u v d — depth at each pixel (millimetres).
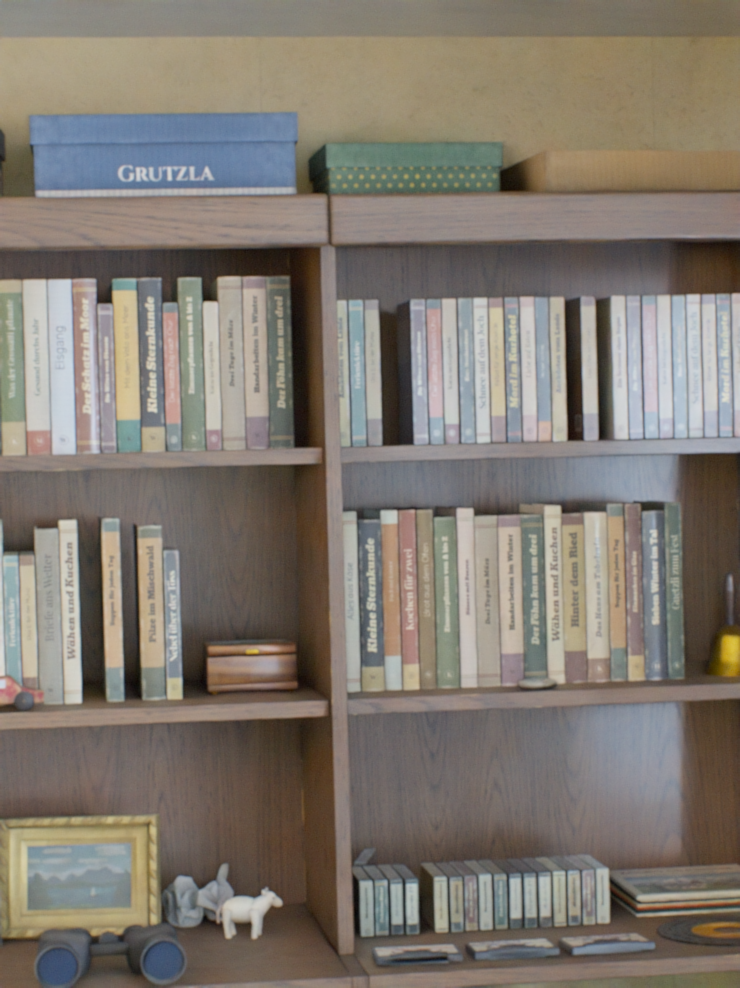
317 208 2786
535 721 3195
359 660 2933
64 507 3101
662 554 2982
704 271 3218
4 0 2838
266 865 3146
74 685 2877
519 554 2955
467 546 2943
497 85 3185
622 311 2990
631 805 3216
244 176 2871
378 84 3162
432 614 2941
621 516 2976
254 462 2822
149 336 2895
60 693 2878
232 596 3134
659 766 3220
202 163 2865
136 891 2960
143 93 3118
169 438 2901
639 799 3217
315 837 3025
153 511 3117
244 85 3136
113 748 3115
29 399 2879
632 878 3123
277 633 3143
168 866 3128
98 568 3108
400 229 2800
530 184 2939
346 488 3153
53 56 3100
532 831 3197
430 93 3172
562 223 2828
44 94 3099
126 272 3107
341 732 2822
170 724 3125
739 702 3235
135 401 2898
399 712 2852
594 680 2973
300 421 3060
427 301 2958
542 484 3191
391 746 3167
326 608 2845
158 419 2899
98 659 3110
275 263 3135
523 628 2962
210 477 3127
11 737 3096
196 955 2844
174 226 2762
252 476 3135
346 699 2823
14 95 3094
